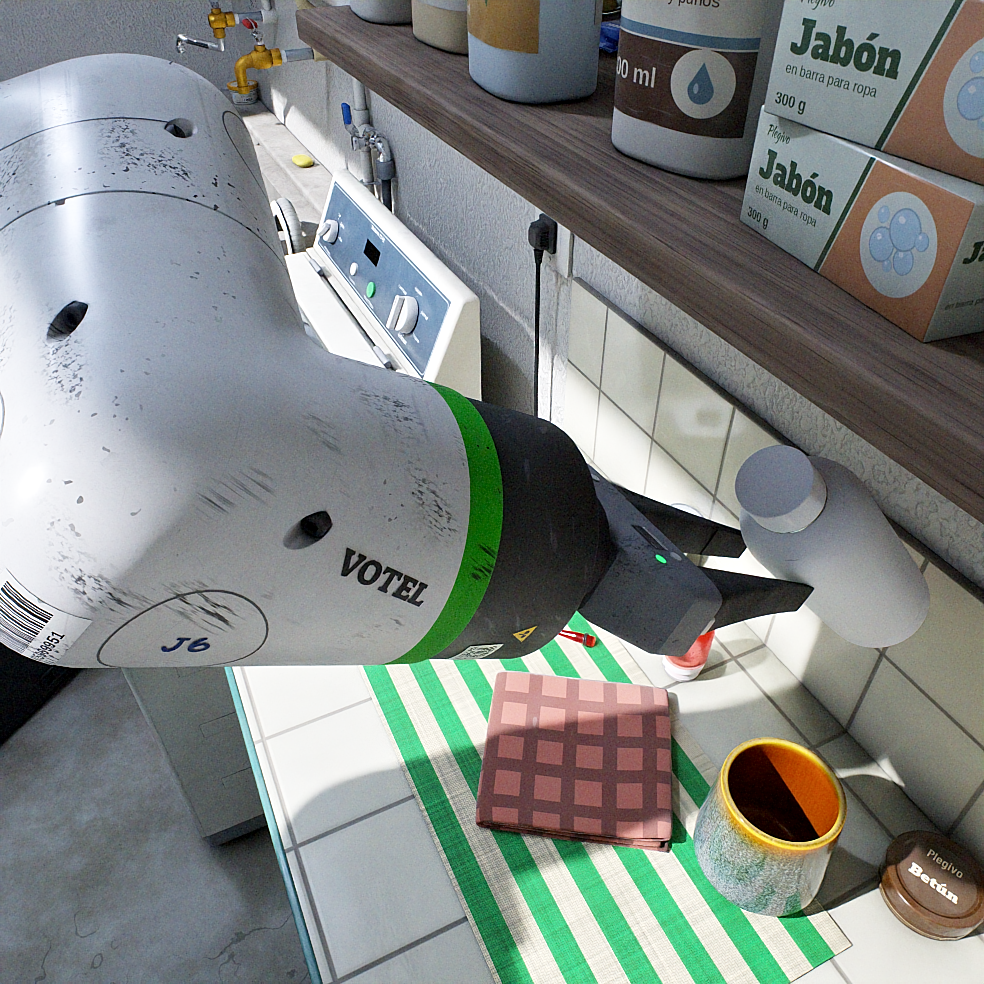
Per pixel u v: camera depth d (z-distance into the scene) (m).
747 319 0.269
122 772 1.686
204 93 0.292
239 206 0.263
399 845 0.658
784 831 0.653
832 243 0.265
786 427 0.709
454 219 1.266
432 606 0.252
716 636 0.820
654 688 0.757
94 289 0.213
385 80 0.514
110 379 0.197
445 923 0.611
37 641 0.195
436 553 0.245
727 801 0.570
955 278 0.226
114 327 0.206
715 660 0.797
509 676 0.767
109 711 1.801
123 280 0.216
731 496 0.791
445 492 0.247
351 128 1.415
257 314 0.234
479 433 0.268
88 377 0.197
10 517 0.185
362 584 0.232
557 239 0.967
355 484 0.225
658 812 0.658
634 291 0.865
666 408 0.851
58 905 1.481
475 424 0.270
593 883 0.631
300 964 1.401
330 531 0.220
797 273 0.276
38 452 0.188
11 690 1.712
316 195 1.736
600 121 0.413
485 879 0.634
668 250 0.297
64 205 0.231
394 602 0.242
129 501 0.188
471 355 1.113
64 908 1.477
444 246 1.338
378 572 0.233
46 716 1.793
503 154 0.395
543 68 0.423
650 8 0.326
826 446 0.671
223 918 1.460
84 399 0.193
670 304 0.813
